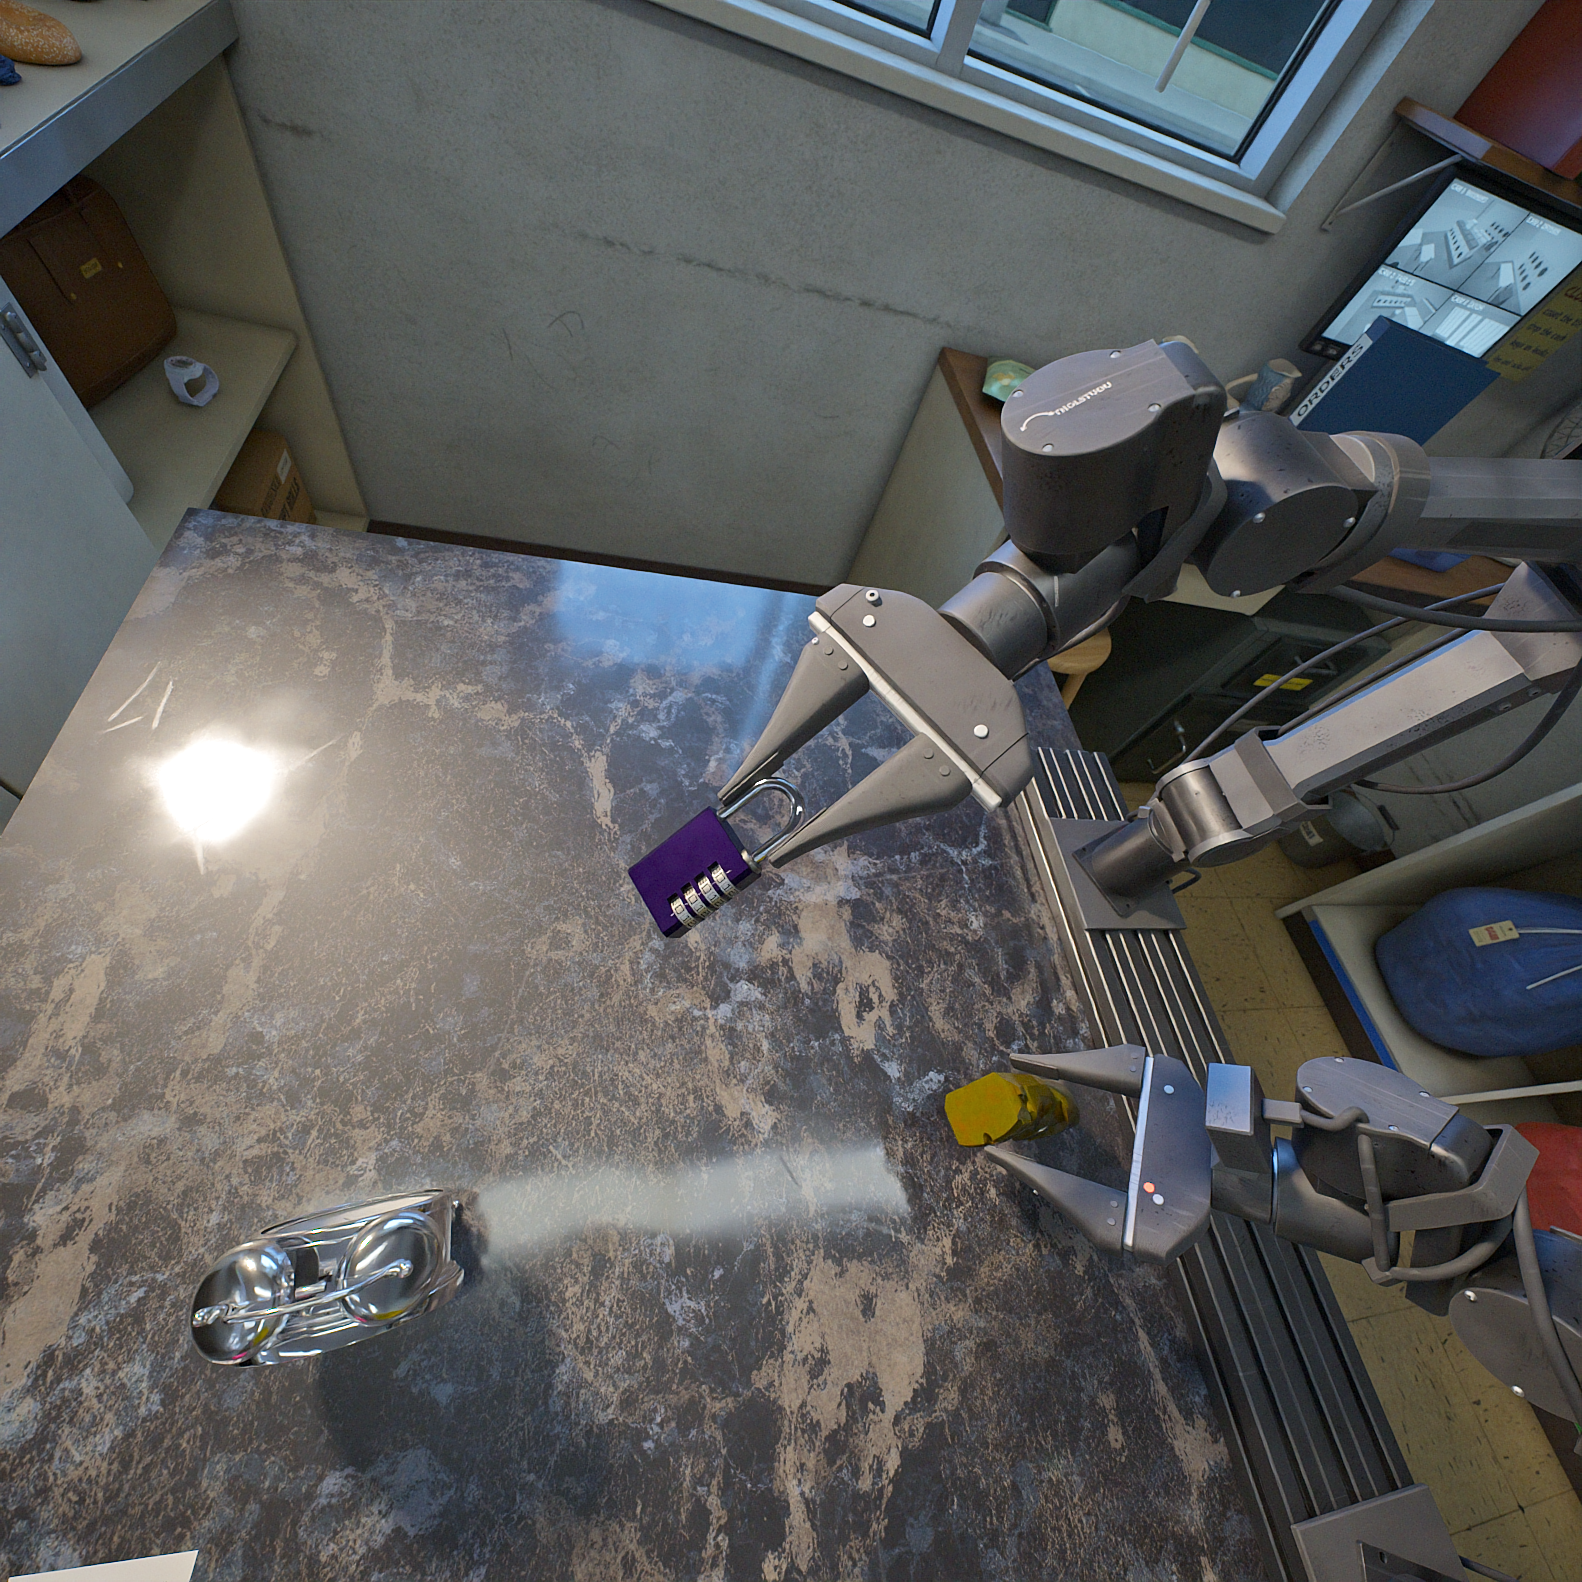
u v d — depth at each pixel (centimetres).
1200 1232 38.5
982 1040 59.4
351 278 115.4
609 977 53.8
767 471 154.5
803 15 99.1
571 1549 37.1
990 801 28.2
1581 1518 119.9
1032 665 38.1
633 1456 39.7
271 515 127.0
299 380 126.6
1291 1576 43.6
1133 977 62.4
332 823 54.4
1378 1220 33.1
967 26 101.7
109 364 97.5
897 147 107.5
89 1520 33.3
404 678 63.3
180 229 106.1
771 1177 49.3
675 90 99.5
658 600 77.6
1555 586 33.7
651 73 97.8
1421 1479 116.4
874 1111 53.8
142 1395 35.9
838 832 28.8
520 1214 44.3
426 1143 44.9
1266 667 148.8
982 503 117.7
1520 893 140.9
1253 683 153.7
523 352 128.0
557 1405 39.9
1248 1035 156.1
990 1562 41.4
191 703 56.6
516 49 94.5
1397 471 26.6
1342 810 190.1
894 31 103.0
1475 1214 30.4
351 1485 36.2
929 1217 50.7
